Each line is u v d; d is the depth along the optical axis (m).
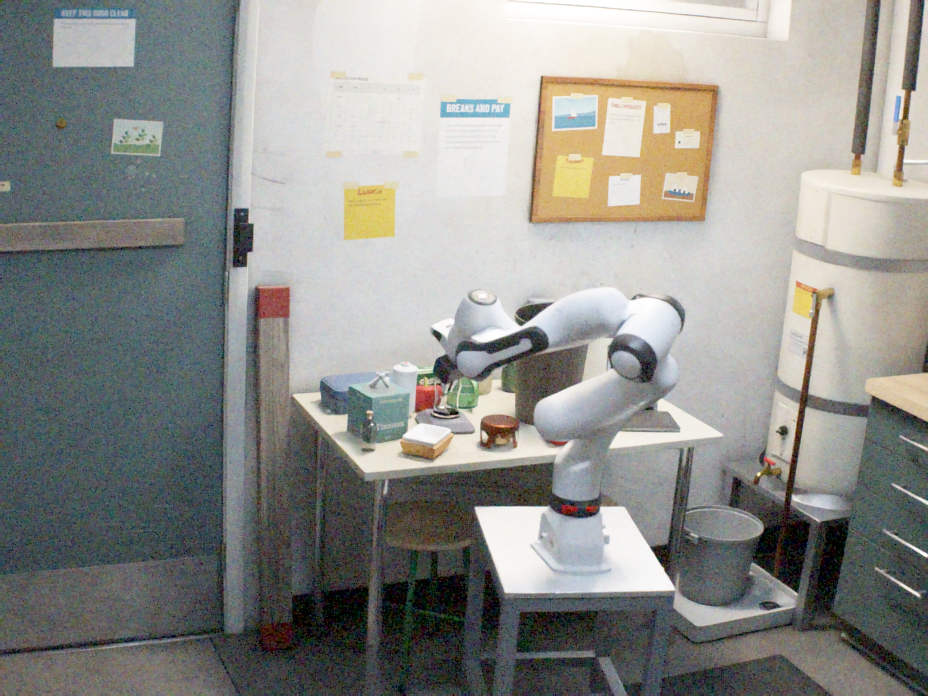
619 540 3.090
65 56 3.119
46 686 3.353
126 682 3.424
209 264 3.434
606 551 3.003
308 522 3.770
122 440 3.465
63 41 3.106
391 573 3.936
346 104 3.466
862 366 3.858
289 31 3.344
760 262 4.194
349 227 3.570
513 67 3.640
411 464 3.173
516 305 3.857
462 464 3.208
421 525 3.537
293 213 3.491
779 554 4.013
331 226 3.548
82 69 3.147
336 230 3.557
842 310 3.841
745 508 4.466
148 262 3.362
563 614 4.031
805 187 3.921
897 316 3.818
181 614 3.680
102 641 3.599
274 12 3.312
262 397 3.527
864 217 3.750
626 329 2.646
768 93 4.026
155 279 3.383
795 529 4.592
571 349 3.428
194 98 3.291
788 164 4.135
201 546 3.650
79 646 3.577
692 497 4.348
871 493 3.734
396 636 3.822
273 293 3.488
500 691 2.858
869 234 3.756
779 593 4.170
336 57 3.417
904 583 3.608
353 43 3.426
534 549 3.002
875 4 3.852
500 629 2.827
